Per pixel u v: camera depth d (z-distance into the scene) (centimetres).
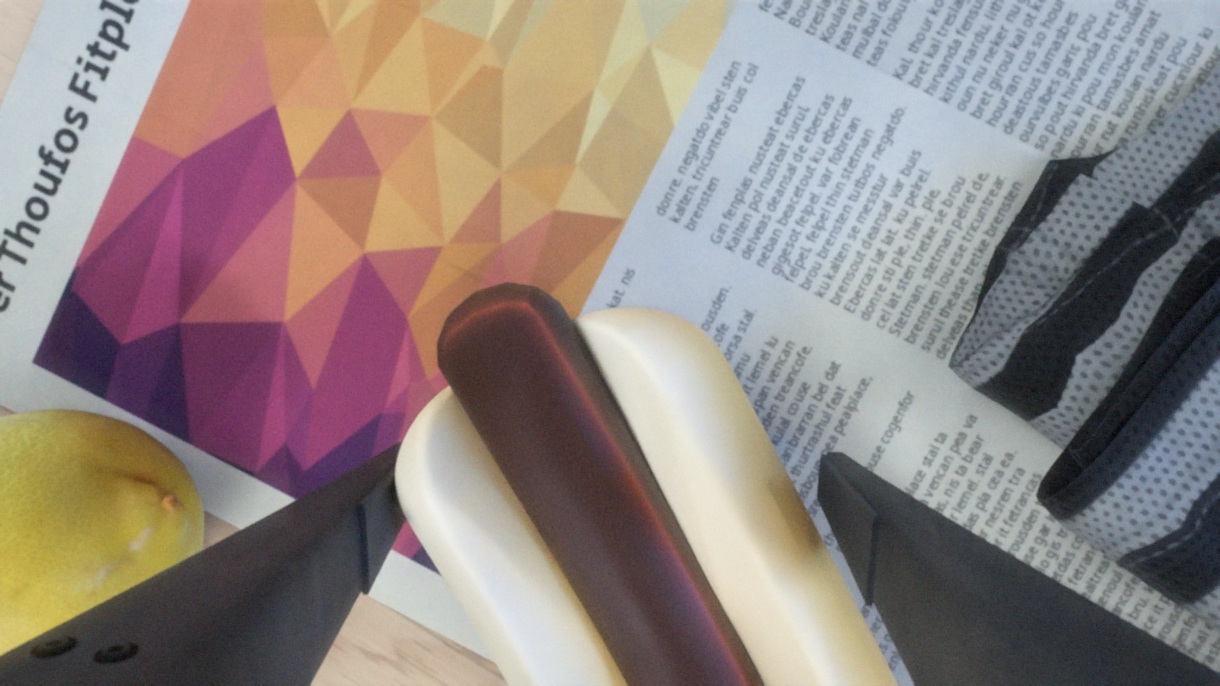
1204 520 13.8
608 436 13.1
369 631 18.1
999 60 16.3
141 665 7.7
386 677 18.2
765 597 13.3
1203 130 15.7
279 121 17.3
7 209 17.8
